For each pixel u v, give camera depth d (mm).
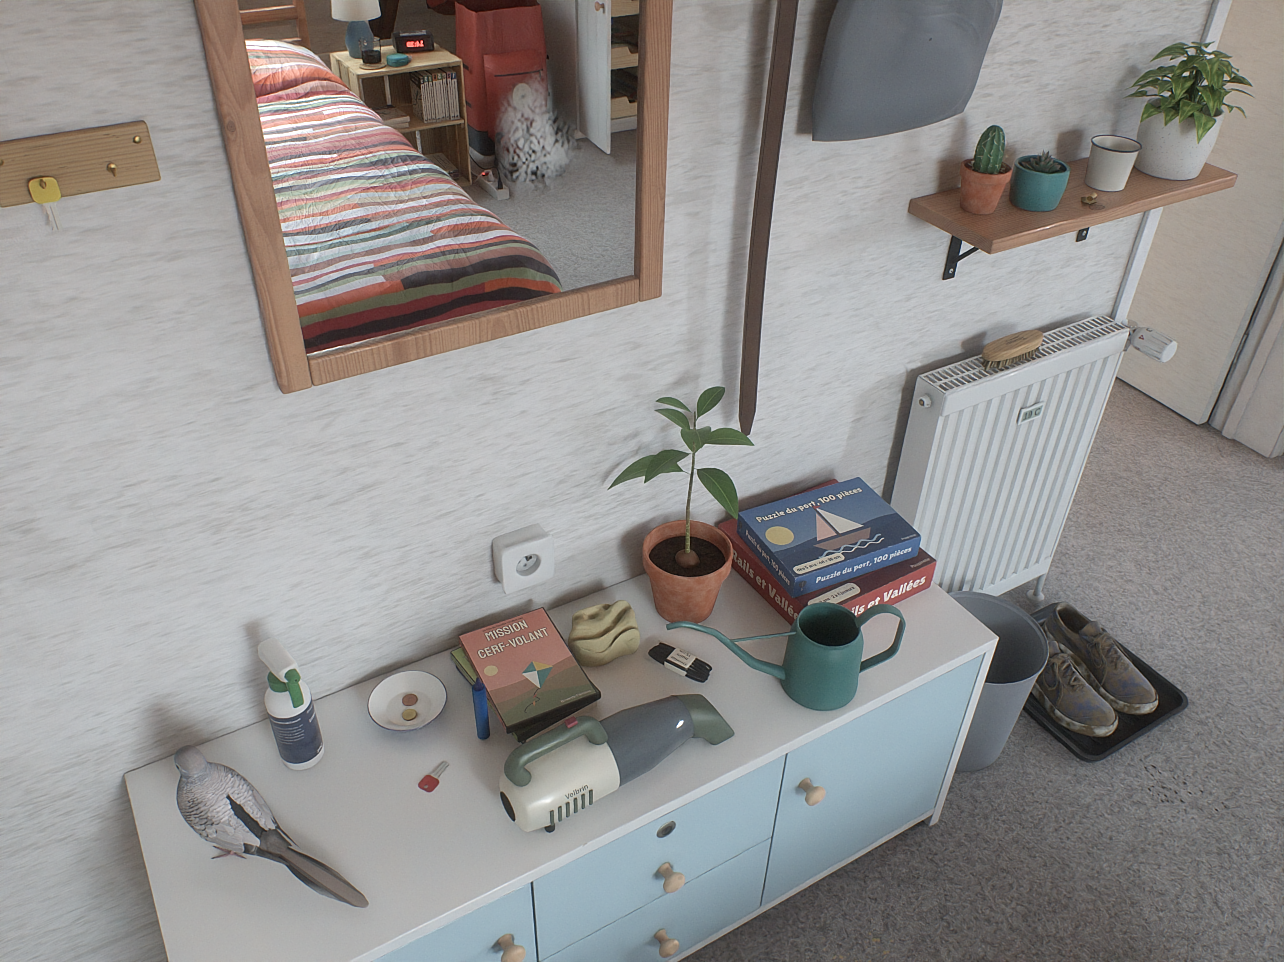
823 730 1444
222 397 1141
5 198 918
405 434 1295
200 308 1075
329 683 1455
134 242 1006
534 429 1400
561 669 1446
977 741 1891
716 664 1525
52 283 987
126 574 1197
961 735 1710
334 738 1402
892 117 1319
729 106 1282
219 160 1007
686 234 1355
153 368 1083
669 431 1537
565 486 1487
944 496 1846
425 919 1197
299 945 1168
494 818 1308
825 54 1258
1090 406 1950
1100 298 1948
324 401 1210
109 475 1121
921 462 1783
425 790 1337
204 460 1171
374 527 1348
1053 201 1494
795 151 1375
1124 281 1949
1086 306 1938
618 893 1394
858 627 1431
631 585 1657
